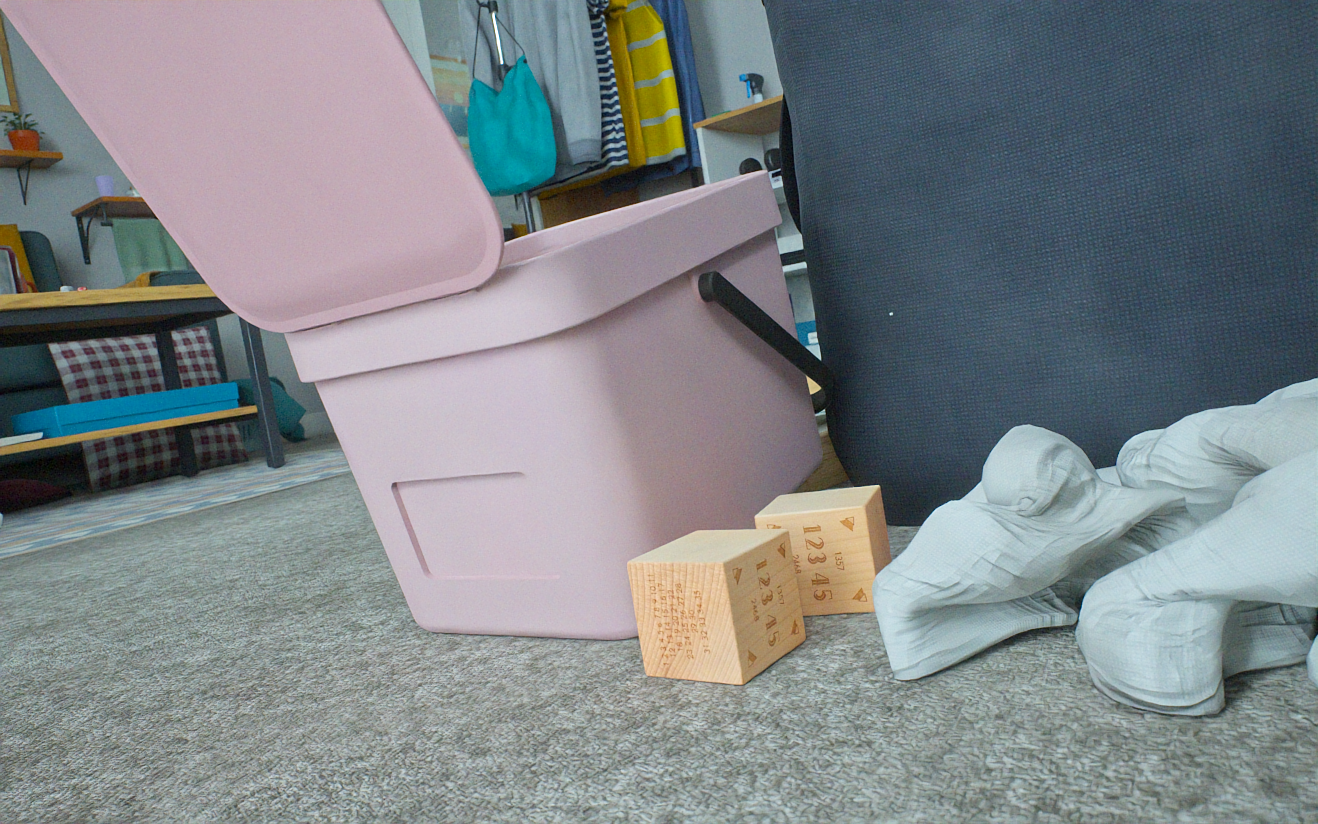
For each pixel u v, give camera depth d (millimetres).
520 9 2815
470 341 440
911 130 568
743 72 3384
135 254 3412
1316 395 397
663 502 474
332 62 371
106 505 1963
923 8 552
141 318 2334
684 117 3174
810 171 627
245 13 373
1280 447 317
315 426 4127
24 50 3386
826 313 634
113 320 2280
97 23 409
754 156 3274
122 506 1863
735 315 527
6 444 1893
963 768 291
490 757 360
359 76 370
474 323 436
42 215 3380
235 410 2188
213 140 425
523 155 2690
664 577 404
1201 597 300
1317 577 281
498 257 403
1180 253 494
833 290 621
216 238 467
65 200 3444
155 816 357
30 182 3361
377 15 353
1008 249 544
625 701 394
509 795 325
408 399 485
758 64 3346
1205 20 469
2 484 2277
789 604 422
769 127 3205
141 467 2565
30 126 3280
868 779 294
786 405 591
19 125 3282
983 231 550
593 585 466
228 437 2759
